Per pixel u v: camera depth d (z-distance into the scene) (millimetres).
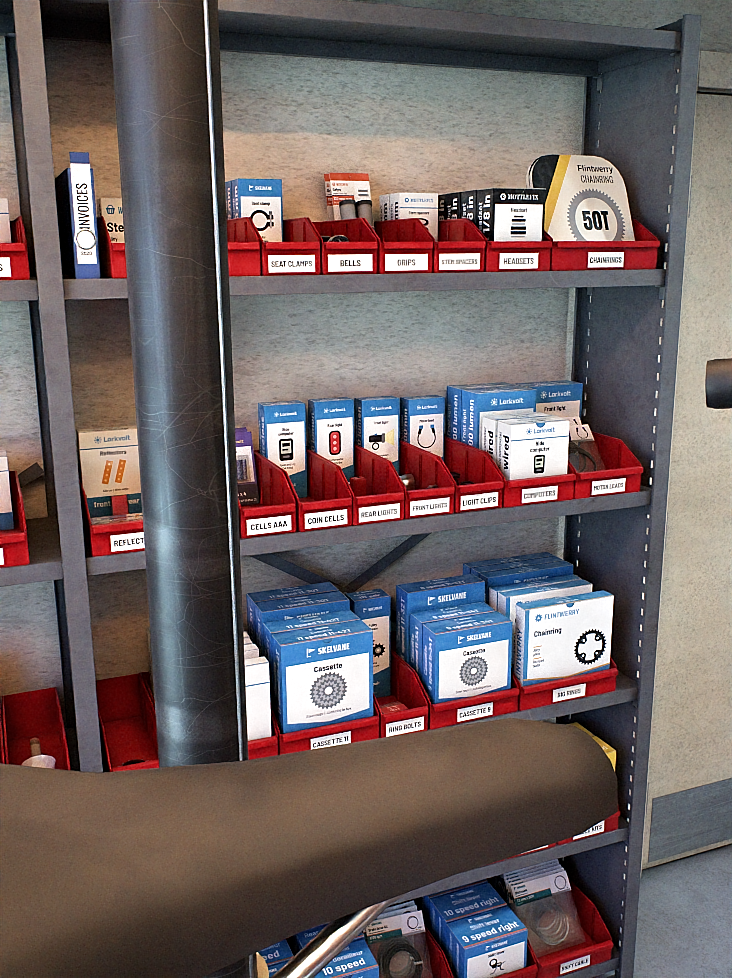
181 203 565
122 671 2050
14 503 1842
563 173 1922
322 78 1932
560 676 2076
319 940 231
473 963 2164
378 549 2219
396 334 2116
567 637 2060
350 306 2061
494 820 241
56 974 184
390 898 230
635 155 2011
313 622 1917
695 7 2217
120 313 1885
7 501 1770
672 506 2524
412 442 2081
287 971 227
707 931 2542
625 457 2068
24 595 1936
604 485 1996
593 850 2420
